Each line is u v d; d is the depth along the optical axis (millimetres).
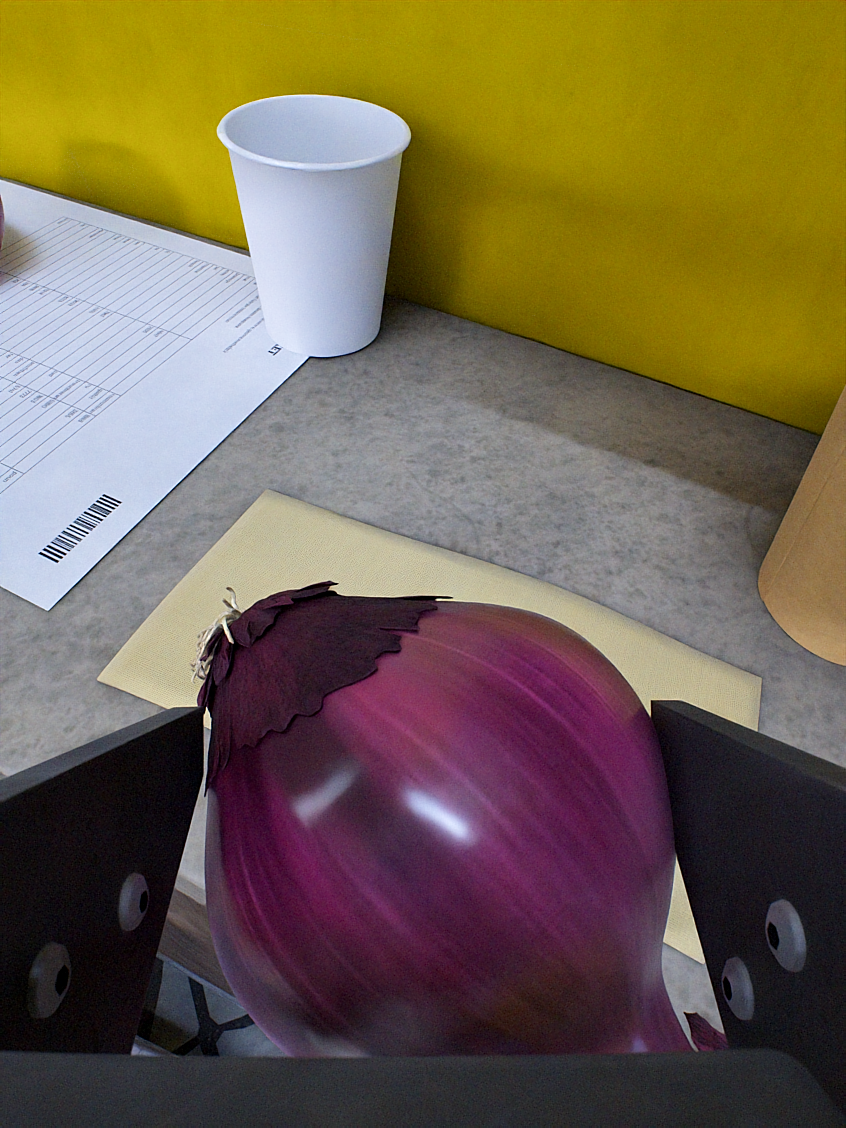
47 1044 60
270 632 108
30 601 247
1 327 347
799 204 280
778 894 65
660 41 263
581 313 354
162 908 88
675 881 203
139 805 82
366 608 107
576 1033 84
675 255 315
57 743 217
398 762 81
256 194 288
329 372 343
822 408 334
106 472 289
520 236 340
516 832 78
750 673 249
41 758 213
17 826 57
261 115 312
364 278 322
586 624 258
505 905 77
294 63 328
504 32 283
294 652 102
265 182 281
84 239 406
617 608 265
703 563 282
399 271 383
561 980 79
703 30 255
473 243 353
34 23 369
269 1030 87
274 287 322
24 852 58
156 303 369
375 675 91
